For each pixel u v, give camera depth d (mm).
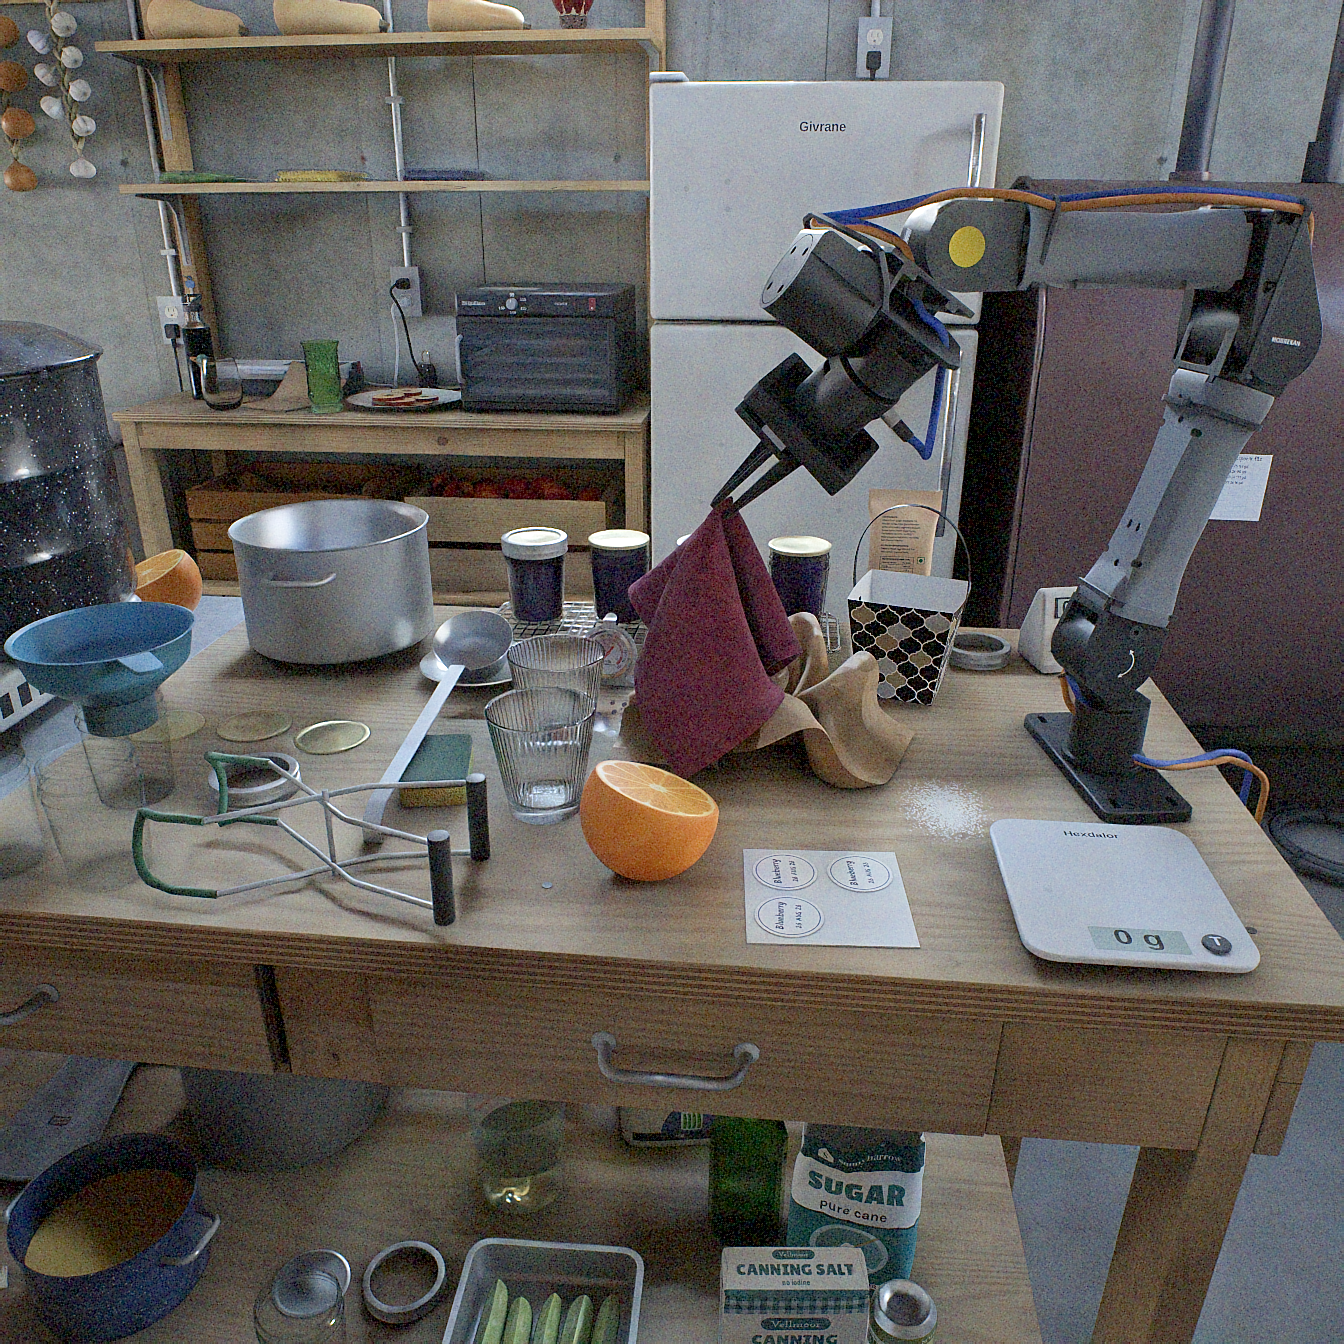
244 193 2473
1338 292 1815
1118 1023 681
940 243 718
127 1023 795
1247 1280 1421
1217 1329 1357
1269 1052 713
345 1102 1332
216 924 733
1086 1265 1444
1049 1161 1607
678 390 2027
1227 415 795
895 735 981
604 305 2212
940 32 2299
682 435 2060
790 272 717
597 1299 1161
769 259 1917
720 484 2090
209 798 890
